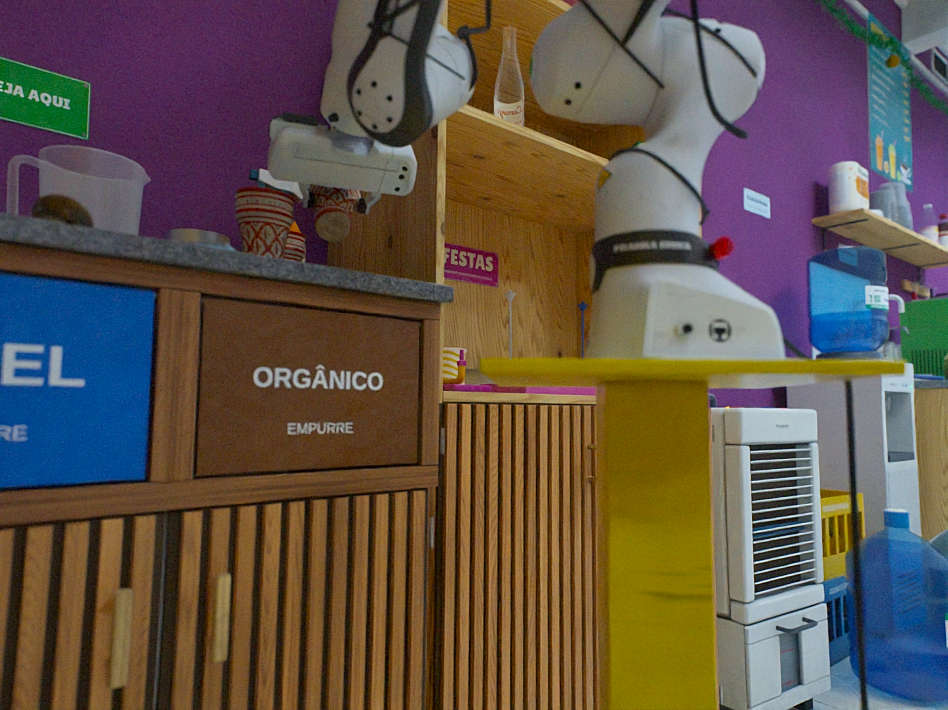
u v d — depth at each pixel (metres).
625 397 0.651
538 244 1.782
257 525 0.768
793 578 1.734
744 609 1.539
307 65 1.381
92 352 0.667
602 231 0.693
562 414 1.209
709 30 0.678
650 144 0.673
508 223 1.714
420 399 0.922
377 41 0.665
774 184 2.702
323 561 0.809
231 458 0.748
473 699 1.039
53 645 0.638
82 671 0.652
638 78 0.677
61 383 0.648
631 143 1.750
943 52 4.227
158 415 0.698
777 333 0.645
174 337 0.713
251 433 0.764
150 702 0.688
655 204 0.659
